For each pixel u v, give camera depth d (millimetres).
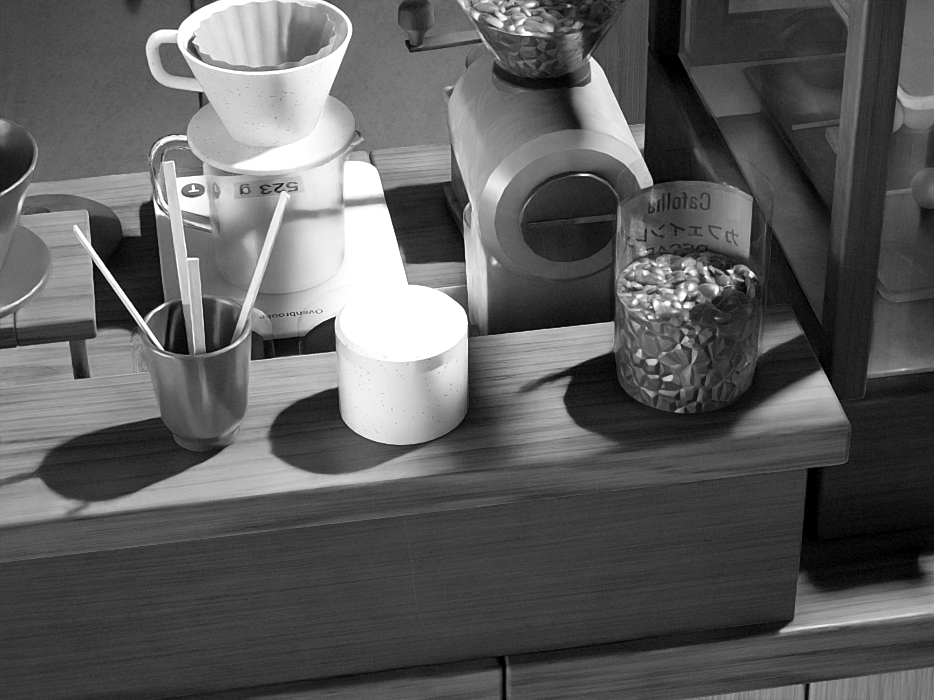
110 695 1296
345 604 1286
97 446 1254
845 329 1316
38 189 1761
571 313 1401
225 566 1256
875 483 1387
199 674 1298
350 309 1252
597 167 1309
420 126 3096
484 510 1263
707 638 1339
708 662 1344
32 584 1241
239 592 1268
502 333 1401
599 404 1279
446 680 1318
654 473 1255
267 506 1224
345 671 1315
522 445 1249
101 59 2961
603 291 1395
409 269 1662
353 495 1229
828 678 1368
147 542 1224
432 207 1731
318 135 1565
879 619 1351
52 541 1214
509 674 1324
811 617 1352
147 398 1290
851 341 1321
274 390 1294
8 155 1330
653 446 1248
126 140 3034
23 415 1278
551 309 1396
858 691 1450
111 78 2979
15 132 1324
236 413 1237
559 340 1330
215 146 1556
